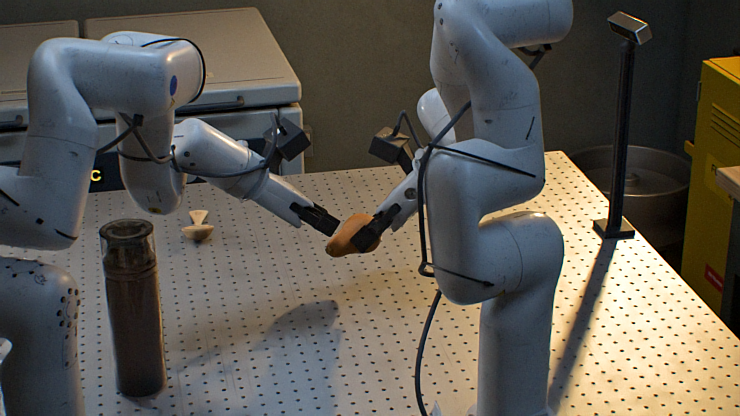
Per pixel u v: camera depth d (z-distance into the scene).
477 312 2.015
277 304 2.046
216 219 2.351
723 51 3.497
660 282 2.102
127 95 1.525
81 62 1.528
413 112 3.616
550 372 1.847
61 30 3.096
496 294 1.540
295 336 1.952
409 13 3.490
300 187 2.485
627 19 2.124
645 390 1.800
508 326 1.589
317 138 3.579
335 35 3.466
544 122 3.728
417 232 2.290
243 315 2.014
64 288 1.452
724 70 2.774
